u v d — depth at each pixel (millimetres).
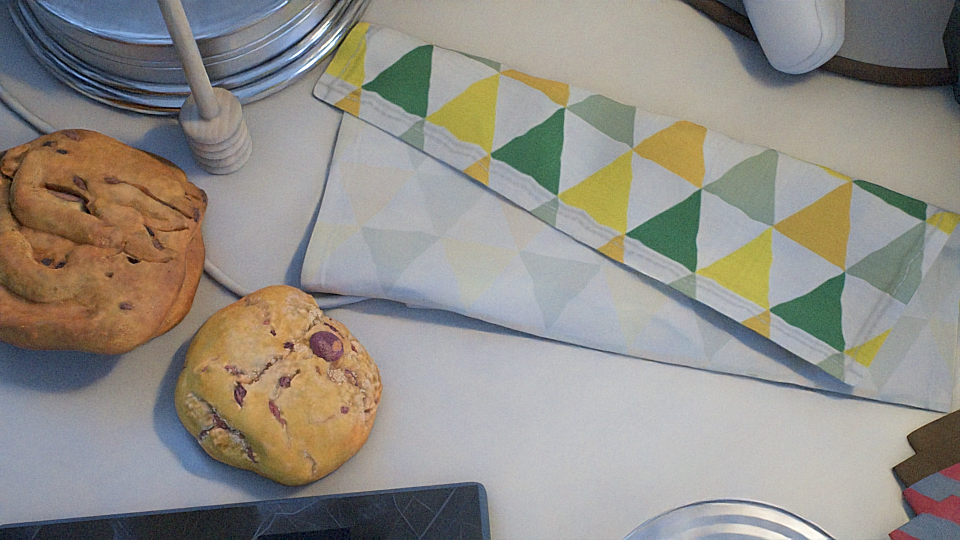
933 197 548
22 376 534
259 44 555
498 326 536
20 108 569
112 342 508
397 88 564
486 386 528
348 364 512
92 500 517
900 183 551
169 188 528
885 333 525
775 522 405
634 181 549
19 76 578
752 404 522
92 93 568
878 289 528
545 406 525
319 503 504
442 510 502
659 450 518
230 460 509
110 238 514
